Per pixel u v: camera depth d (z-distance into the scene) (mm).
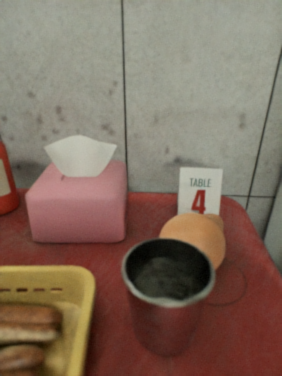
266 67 419
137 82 445
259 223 557
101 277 278
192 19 396
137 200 422
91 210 302
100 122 482
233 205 404
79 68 442
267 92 436
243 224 359
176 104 456
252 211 544
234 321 232
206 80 435
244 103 447
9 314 215
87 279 223
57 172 350
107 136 494
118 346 213
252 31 397
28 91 466
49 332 206
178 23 400
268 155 485
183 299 241
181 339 191
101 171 342
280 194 488
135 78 442
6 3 406
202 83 437
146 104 460
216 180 349
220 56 416
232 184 519
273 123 458
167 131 480
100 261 300
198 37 407
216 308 244
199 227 247
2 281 235
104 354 207
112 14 402
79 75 447
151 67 432
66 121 486
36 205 300
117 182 321
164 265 236
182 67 428
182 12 393
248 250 314
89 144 334
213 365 199
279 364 200
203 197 354
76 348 171
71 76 449
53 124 491
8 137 511
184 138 483
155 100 456
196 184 352
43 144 512
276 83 428
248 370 196
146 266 232
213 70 427
